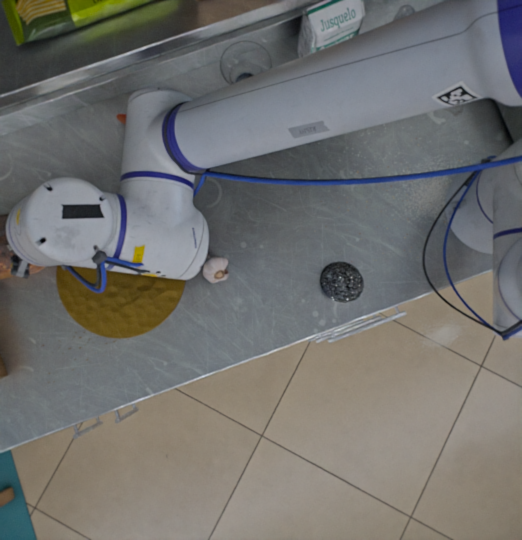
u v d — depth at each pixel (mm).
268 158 1145
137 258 673
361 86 482
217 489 1915
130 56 597
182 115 647
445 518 1902
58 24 571
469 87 437
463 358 1977
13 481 1914
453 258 1117
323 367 1973
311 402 1956
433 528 1898
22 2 572
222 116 598
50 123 1156
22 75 587
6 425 1071
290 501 1910
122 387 1081
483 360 1979
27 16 569
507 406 1954
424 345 1984
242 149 612
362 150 1148
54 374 1085
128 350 1091
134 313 1097
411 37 445
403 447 1935
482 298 2007
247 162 1144
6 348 1092
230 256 1117
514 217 882
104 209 632
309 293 1107
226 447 1934
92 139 1151
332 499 1911
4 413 1074
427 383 1965
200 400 1957
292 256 1117
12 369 1086
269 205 1132
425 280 1110
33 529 1892
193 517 1902
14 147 1148
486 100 1163
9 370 1086
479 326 1993
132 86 1147
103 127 1155
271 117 556
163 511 1905
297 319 1100
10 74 587
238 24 612
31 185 1137
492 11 388
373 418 1948
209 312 1101
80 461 1928
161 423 1946
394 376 1969
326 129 537
